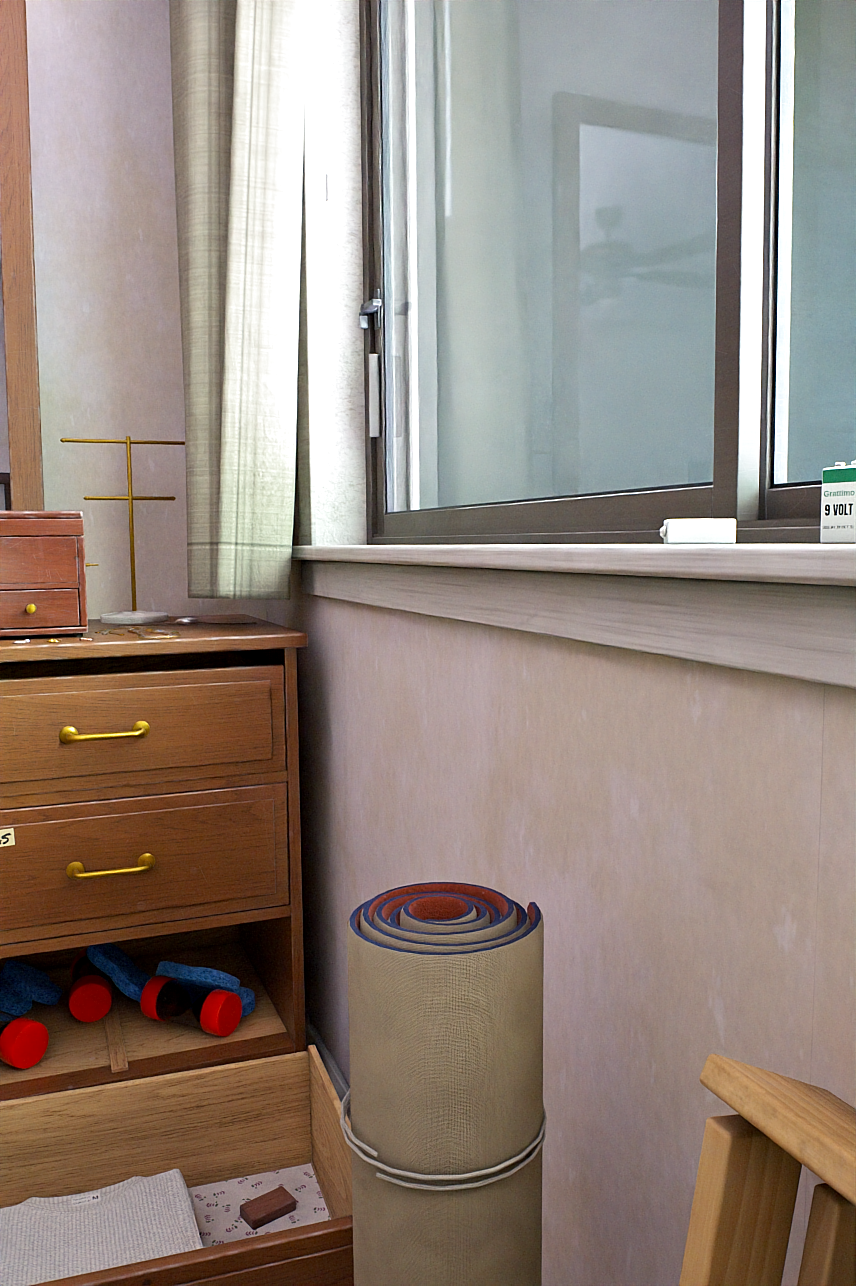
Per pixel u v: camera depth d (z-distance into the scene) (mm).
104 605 1856
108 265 1806
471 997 653
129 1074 1482
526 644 934
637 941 779
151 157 1816
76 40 1752
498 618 958
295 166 1496
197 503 1531
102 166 1787
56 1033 1609
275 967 1675
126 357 1832
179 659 1861
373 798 1387
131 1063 1514
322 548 1452
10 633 1429
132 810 1442
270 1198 1377
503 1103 671
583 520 1010
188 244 1513
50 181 1757
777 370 789
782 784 618
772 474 798
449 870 1137
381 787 1352
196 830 1476
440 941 668
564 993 894
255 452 1513
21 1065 1485
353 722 1460
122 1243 1166
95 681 1407
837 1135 483
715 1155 541
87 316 1800
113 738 1385
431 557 1055
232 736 1484
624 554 711
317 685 1638
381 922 697
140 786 1445
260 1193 1414
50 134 1750
